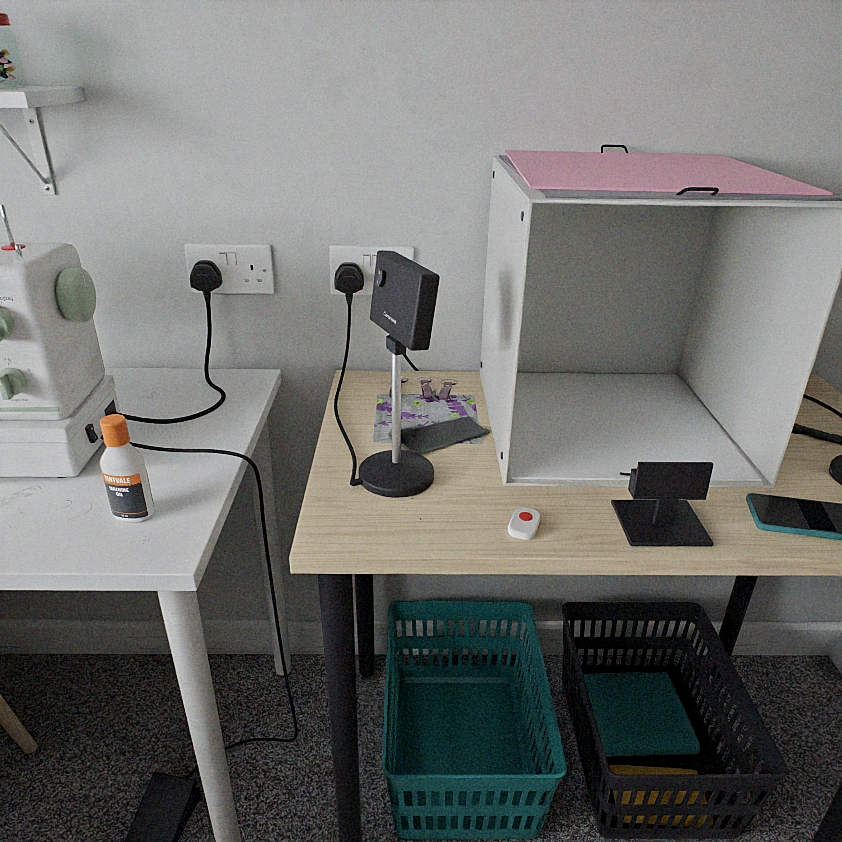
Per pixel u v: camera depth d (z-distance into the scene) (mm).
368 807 1273
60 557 767
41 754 1358
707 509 871
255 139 1069
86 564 757
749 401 978
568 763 1360
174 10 985
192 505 860
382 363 1257
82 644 1572
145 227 1132
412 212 1126
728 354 1044
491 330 1058
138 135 1064
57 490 884
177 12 986
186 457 961
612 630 1483
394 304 799
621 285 1156
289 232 1139
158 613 1548
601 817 1260
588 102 1050
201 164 1086
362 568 783
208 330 1188
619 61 1023
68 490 884
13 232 1134
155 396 1130
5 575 743
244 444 996
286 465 1361
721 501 887
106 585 752
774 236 915
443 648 1497
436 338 1234
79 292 843
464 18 994
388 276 807
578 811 1274
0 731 1402
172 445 990
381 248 1146
